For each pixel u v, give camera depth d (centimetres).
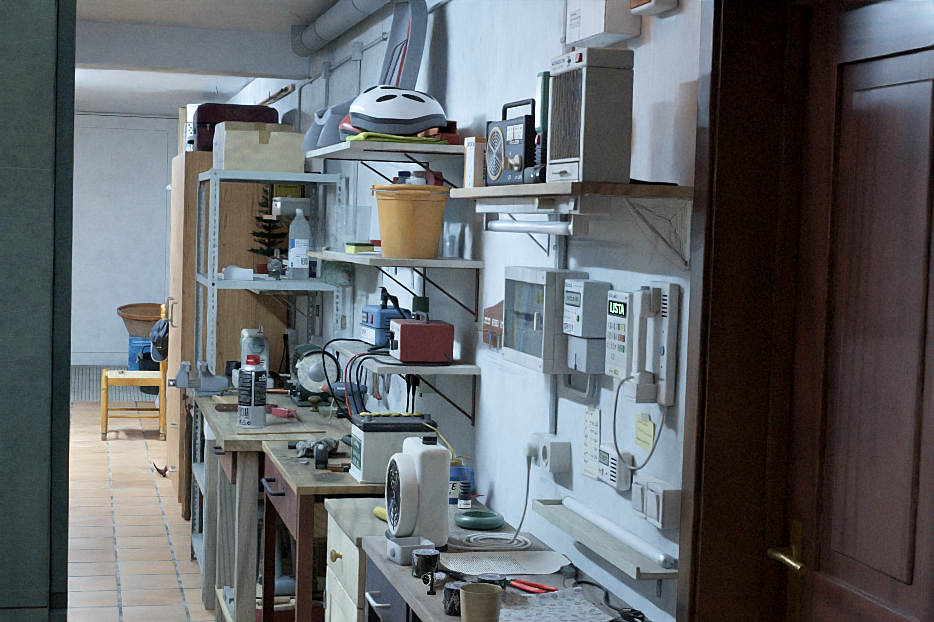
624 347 284.5
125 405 1204.9
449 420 433.1
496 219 327.4
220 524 536.2
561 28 335.4
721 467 255.7
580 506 311.2
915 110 220.3
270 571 468.1
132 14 663.7
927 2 216.6
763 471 257.8
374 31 557.2
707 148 252.3
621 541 286.7
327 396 556.2
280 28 696.5
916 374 219.1
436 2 457.6
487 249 394.8
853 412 236.9
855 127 237.6
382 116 391.8
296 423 506.4
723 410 255.0
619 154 255.6
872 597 231.2
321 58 684.4
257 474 469.9
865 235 234.1
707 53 252.7
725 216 252.5
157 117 1339.4
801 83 253.0
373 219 553.3
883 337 228.3
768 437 256.9
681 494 261.0
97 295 1337.9
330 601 383.1
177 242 804.6
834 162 244.1
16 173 101.8
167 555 680.9
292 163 603.1
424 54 472.9
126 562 664.4
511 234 372.6
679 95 267.6
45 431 103.5
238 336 767.9
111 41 694.2
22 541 103.7
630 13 285.6
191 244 758.5
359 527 352.9
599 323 300.4
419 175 426.4
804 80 253.8
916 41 219.4
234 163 598.7
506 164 312.1
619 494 294.6
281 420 512.7
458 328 424.3
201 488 616.2
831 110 244.4
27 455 103.3
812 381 249.5
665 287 267.1
